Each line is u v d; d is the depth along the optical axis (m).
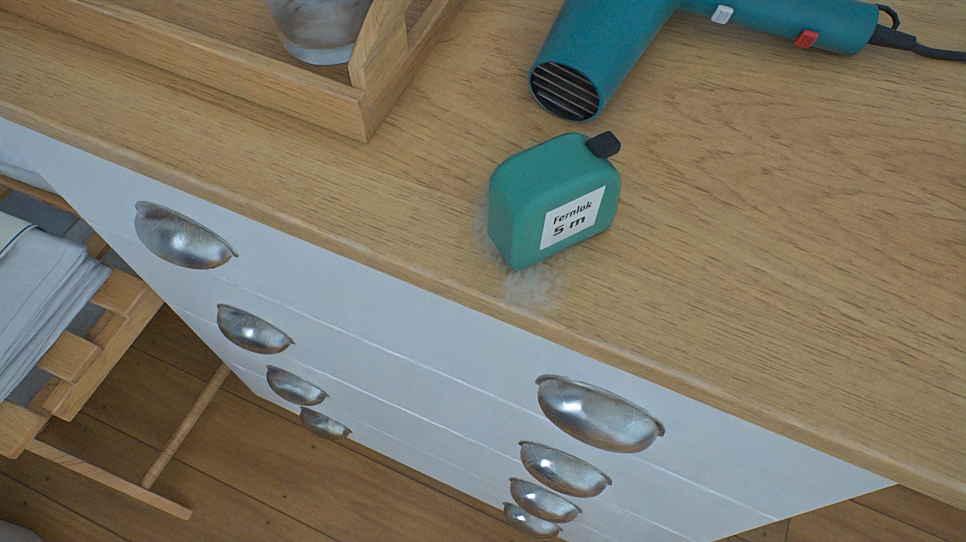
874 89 0.428
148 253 0.624
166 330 1.254
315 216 0.371
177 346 1.237
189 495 1.101
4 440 0.654
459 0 0.453
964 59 0.437
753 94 0.425
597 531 0.828
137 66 0.430
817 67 0.438
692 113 0.415
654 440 0.434
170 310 1.276
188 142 0.397
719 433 0.401
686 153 0.399
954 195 0.385
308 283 0.496
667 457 0.479
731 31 0.455
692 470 0.479
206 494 1.102
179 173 0.386
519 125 0.408
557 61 0.368
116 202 0.531
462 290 0.351
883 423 0.314
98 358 0.717
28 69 0.427
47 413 0.707
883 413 0.317
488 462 0.761
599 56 0.369
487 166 0.391
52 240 0.713
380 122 0.404
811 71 0.436
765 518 0.499
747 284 0.352
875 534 1.085
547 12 0.463
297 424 1.164
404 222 0.370
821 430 0.313
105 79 0.423
